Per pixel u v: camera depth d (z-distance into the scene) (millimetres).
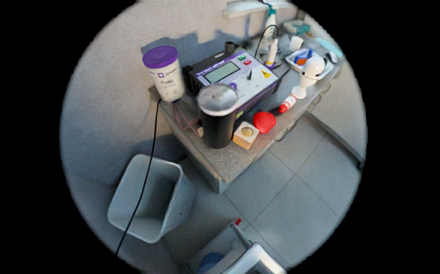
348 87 879
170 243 950
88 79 386
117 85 474
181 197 695
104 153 634
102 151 618
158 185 925
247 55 489
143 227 592
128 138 684
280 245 910
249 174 1193
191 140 434
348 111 983
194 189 1057
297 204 1048
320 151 1264
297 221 984
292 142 1327
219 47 672
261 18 699
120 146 681
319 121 1282
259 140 424
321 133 1363
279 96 514
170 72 405
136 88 536
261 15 681
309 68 401
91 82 400
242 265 284
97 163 640
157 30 434
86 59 340
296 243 903
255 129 390
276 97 511
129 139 693
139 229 547
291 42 641
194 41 560
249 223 1004
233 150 411
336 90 981
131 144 727
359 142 1013
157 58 375
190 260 766
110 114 530
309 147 1292
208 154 408
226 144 398
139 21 374
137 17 361
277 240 930
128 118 606
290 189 1111
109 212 525
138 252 606
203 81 424
